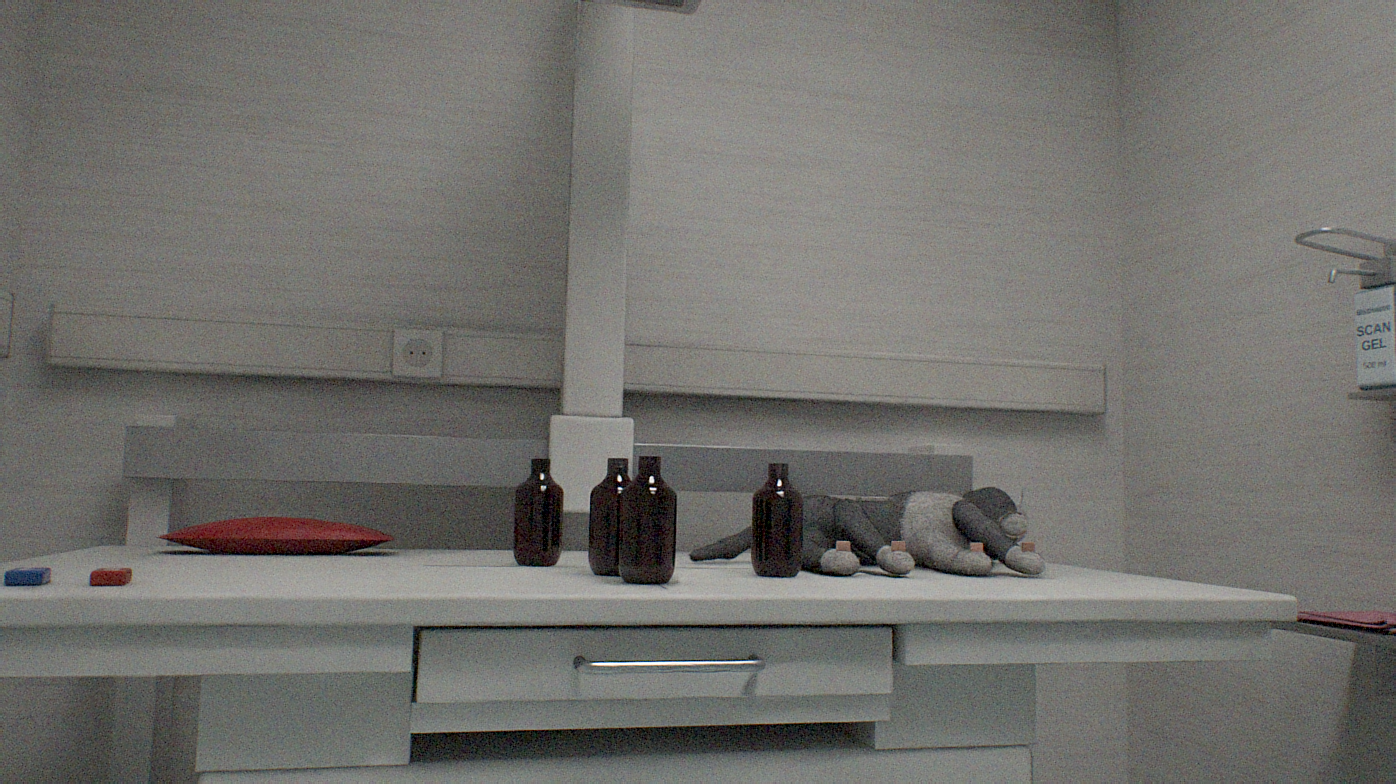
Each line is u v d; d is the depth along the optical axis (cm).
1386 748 154.0
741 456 182.8
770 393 196.8
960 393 205.6
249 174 183.7
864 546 134.6
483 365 185.2
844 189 209.0
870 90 212.2
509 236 193.0
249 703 101.2
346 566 125.0
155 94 181.3
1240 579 184.0
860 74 212.0
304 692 102.4
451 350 184.2
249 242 182.7
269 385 181.4
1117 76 225.7
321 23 188.7
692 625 107.7
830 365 200.0
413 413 186.4
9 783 167.3
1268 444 179.1
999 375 207.8
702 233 201.5
